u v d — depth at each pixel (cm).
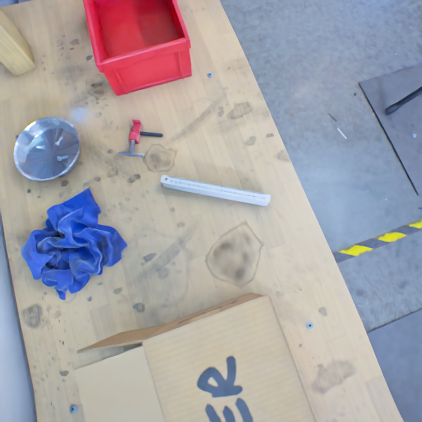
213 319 41.3
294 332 59.2
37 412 56.2
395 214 152.1
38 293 61.9
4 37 65.5
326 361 57.8
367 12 184.8
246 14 185.1
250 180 67.3
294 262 62.6
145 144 69.9
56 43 77.8
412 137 161.5
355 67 174.3
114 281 62.3
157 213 65.7
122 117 71.8
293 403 38.5
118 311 60.8
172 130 70.7
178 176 67.8
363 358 57.7
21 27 79.5
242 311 41.4
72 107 72.7
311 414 38.1
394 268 145.4
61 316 60.7
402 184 156.0
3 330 57.8
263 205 65.5
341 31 181.0
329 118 166.2
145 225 65.1
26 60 72.7
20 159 66.5
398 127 163.1
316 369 57.5
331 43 178.8
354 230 150.4
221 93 73.0
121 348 59.0
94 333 59.8
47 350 59.0
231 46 76.3
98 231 62.3
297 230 64.3
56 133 69.7
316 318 59.8
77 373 38.6
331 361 57.8
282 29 181.8
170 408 38.6
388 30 181.1
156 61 66.4
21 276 62.8
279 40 179.7
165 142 70.0
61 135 69.5
